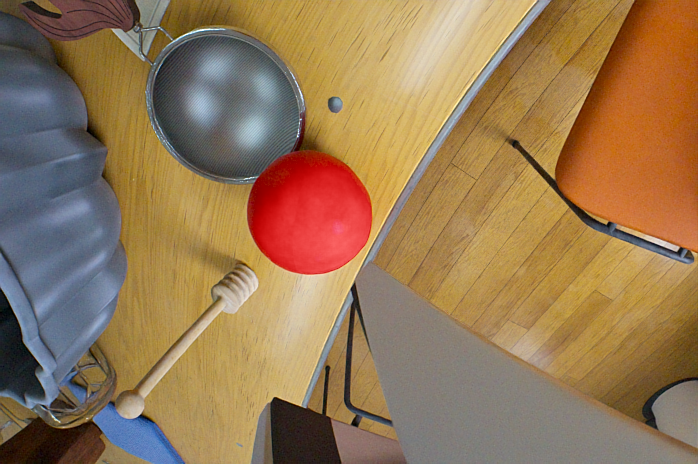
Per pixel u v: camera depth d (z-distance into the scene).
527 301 1.086
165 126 0.086
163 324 0.157
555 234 0.998
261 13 0.105
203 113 0.105
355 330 1.020
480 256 0.985
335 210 0.118
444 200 0.891
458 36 0.134
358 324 1.012
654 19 0.391
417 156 0.154
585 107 0.445
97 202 0.086
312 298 0.175
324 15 0.115
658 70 0.421
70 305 0.073
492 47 0.139
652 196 0.504
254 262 0.157
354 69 0.130
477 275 1.011
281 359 0.190
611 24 0.766
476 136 0.833
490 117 0.819
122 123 0.099
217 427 0.212
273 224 0.104
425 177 0.853
